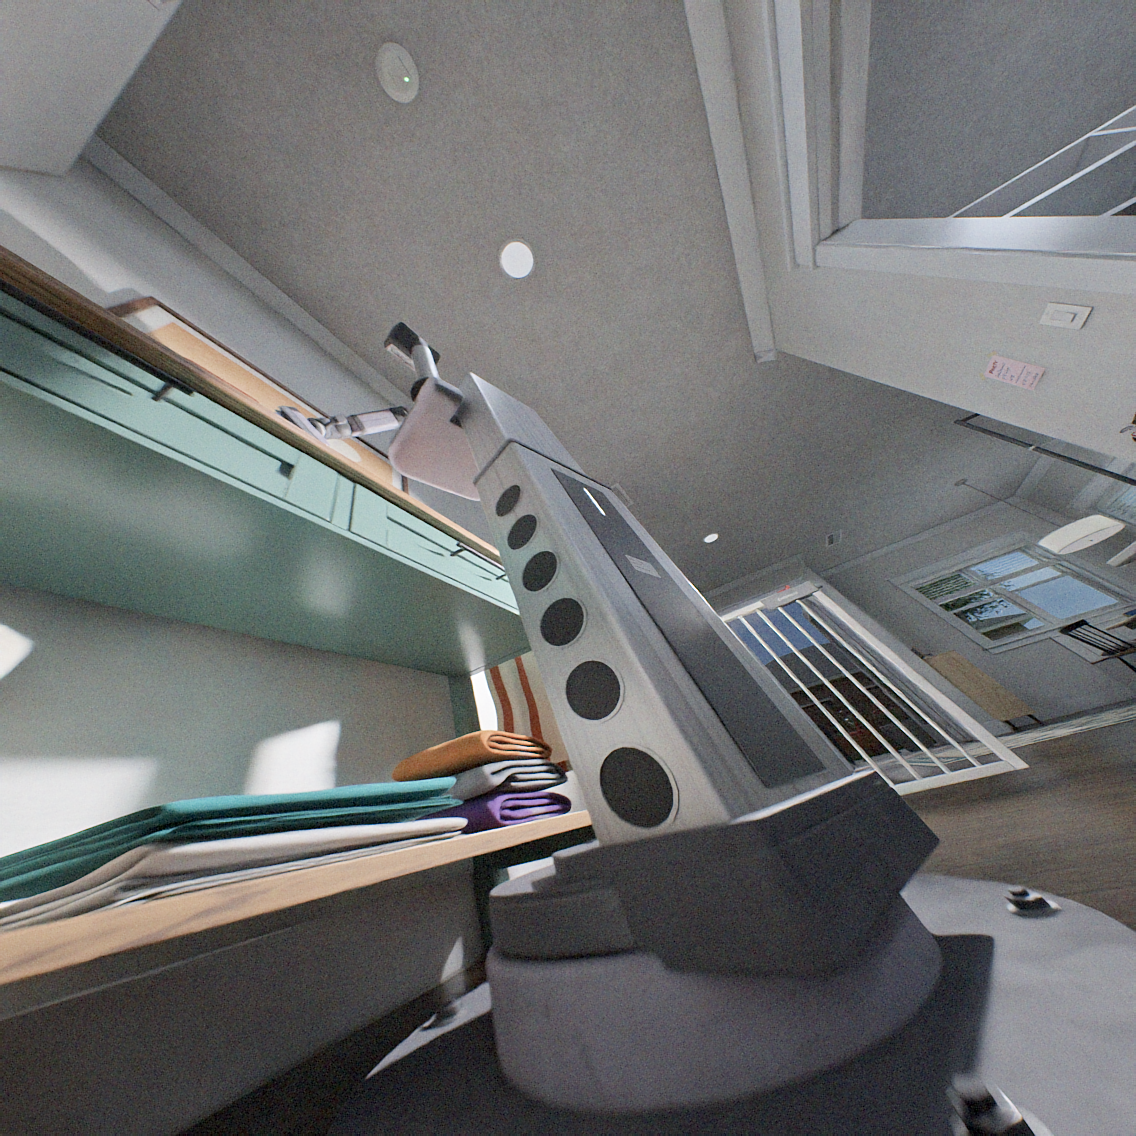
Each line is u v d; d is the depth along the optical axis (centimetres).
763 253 203.7
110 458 36.4
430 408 78.2
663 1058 17.2
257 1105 34.5
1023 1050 14.7
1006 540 498.4
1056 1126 11.8
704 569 501.1
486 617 76.9
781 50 130.7
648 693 26.2
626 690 27.6
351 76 137.9
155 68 128.6
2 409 31.4
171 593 52.7
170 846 22.6
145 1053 34.6
